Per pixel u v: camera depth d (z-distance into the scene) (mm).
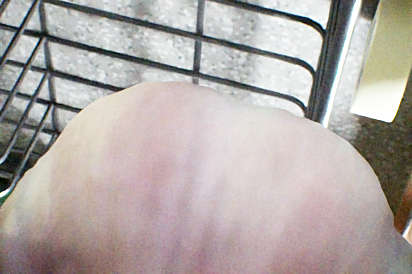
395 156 555
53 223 99
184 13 505
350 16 298
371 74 426
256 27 499
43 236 100
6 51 464
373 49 424
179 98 104
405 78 424
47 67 540
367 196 101
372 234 99
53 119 581
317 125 106
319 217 95
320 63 437
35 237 100
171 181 96
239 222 93
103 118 103
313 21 452
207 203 95
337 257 95
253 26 499
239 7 456
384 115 441
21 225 104
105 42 542
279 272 92
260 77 531
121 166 97
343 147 105
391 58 423
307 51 504
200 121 101
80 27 537
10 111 625
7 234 105
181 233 94
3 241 104
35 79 589
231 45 480
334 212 96
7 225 106
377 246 99
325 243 95
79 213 97
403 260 105
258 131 101
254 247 93
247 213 94
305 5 477
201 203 95
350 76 510
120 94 107
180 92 105
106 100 107
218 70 535
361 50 492
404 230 575
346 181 100
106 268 95
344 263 95
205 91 107
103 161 98
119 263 94
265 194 95
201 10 469
